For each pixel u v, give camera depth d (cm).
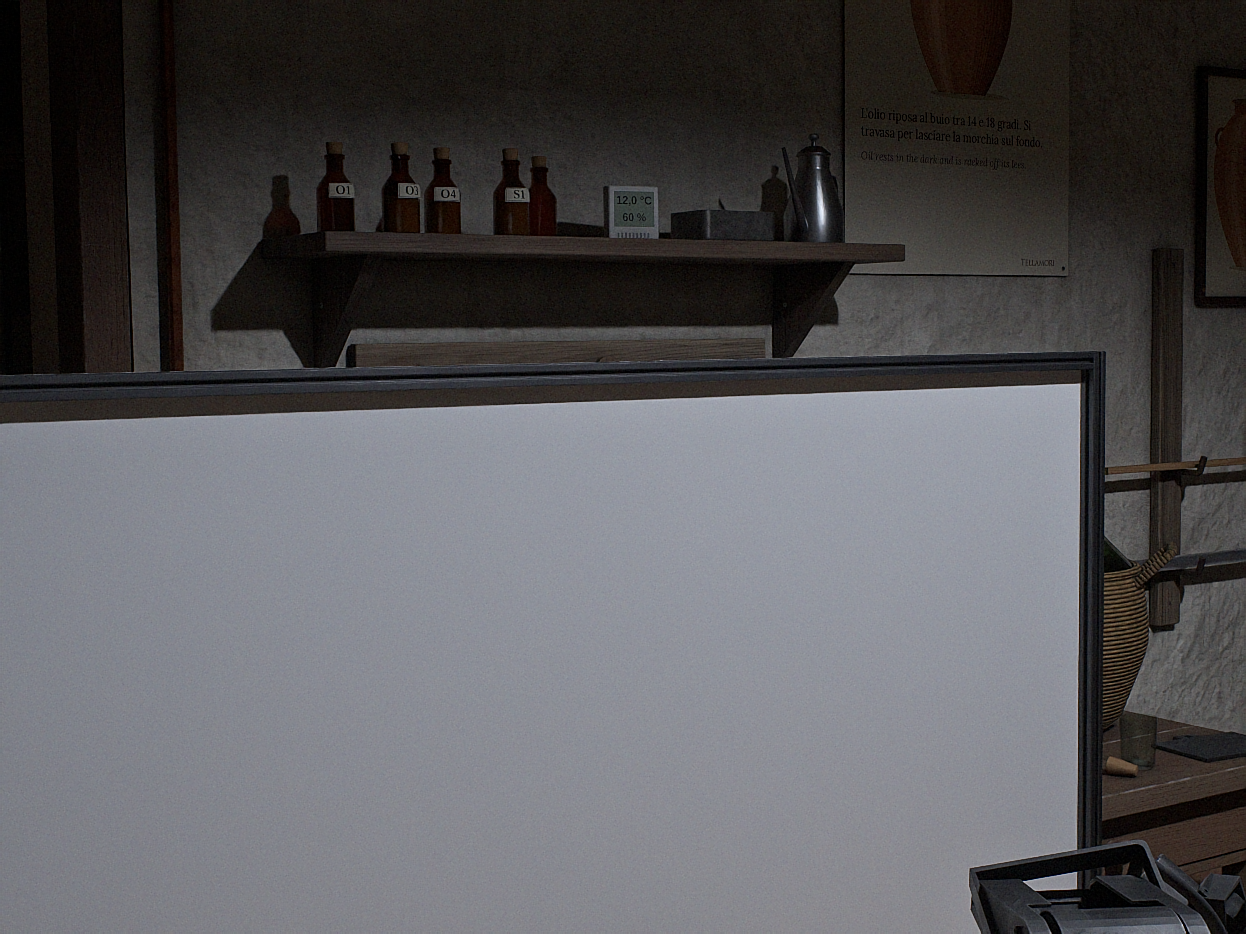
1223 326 336.6
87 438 139.9
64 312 226.0
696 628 174.7
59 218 225.6
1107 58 315.6
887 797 190.4
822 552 183.3
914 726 192.1
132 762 143.4
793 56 277.6
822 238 262.9
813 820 184.7
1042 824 204.3
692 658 174.7
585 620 167.3
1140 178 322.0
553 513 164.7
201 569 145.8
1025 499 199.8
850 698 186.6
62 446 138.9
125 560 142.2
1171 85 325.1
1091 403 202.6
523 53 251.6
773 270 277.2
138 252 223.1
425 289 245.2
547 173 254.7
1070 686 205.7
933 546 192.2
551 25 253.8
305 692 151.6
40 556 138.4
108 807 142.5
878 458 187.0
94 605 141.0
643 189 247.6
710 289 271.5
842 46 282.7
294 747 151.3
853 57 283.2
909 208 291.3
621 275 262.5
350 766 154.4
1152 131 323.0
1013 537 199.0
